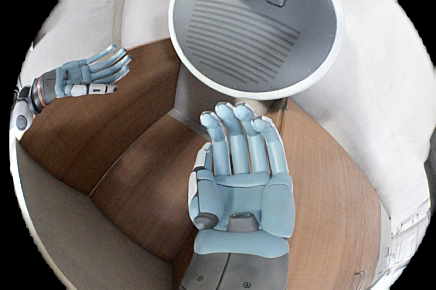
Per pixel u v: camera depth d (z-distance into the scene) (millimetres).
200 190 93
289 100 499
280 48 269
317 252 186
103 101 347
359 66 322
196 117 950
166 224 553
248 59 322
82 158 333
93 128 351
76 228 136
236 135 142
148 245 451
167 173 705
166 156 756
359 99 408
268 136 115
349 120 497
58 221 79
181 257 398
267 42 271
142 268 239
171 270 365
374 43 205
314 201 263
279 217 67
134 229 466
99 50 545
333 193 308
